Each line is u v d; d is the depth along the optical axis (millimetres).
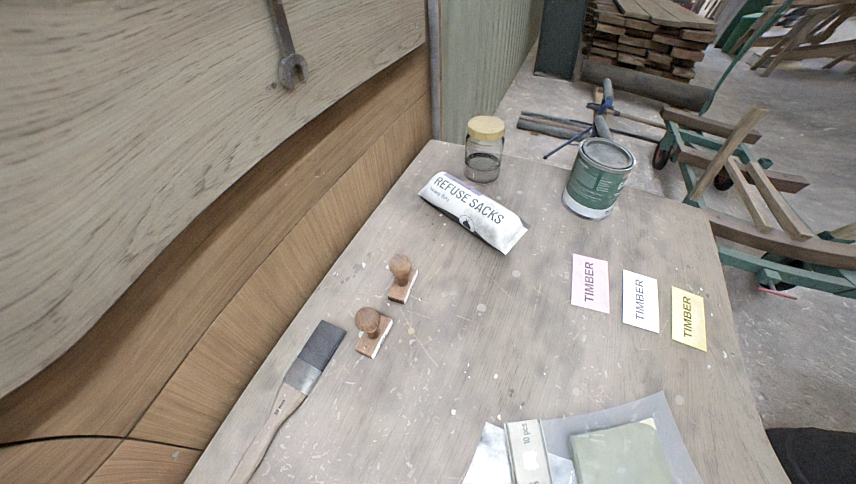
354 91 417
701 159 1396
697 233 488
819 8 3035
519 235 468
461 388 359
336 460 311
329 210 454
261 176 315
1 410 153
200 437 310
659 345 365
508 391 352
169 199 210
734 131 963
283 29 246
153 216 201
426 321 422
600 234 503
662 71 2715
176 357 265
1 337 135
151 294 228
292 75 286
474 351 389
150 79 166
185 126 204
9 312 134
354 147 463
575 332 393
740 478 255
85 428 190
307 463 308
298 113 313
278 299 400
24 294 136
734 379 317
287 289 413
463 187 505
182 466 288
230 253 305
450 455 310
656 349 362
